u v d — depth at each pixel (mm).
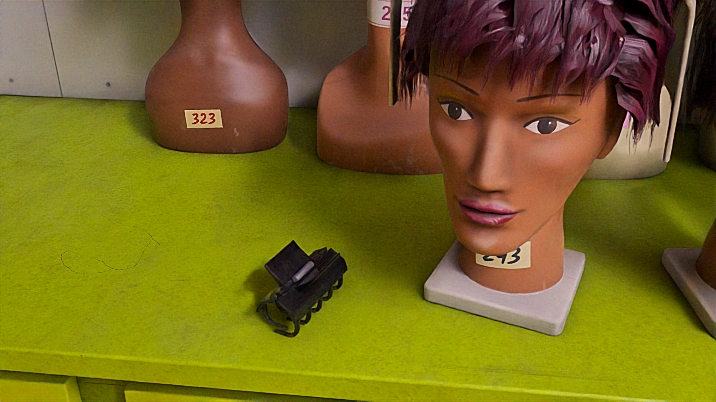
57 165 845
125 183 800
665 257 638
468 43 424
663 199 768
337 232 699
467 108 464
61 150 887
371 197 770
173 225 711
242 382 523
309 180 809
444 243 680
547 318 547
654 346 540
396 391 510
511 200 467
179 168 838
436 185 798
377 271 635
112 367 532
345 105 845
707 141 836
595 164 804
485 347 538
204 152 878
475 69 442
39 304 587
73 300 592
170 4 986
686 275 602
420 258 655
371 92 828
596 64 418
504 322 566
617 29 429
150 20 1001
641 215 734
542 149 451
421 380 505
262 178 813
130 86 1052
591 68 418
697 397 490
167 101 856
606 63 421
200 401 554
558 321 544
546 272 574
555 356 529
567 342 544
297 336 550
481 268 581
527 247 560
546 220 492
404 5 775
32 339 545
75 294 600
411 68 517
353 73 858
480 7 415
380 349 536
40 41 1036
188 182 803
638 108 449
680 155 879
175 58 850
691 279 596
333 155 838
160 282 617
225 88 843
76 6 1004
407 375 509
